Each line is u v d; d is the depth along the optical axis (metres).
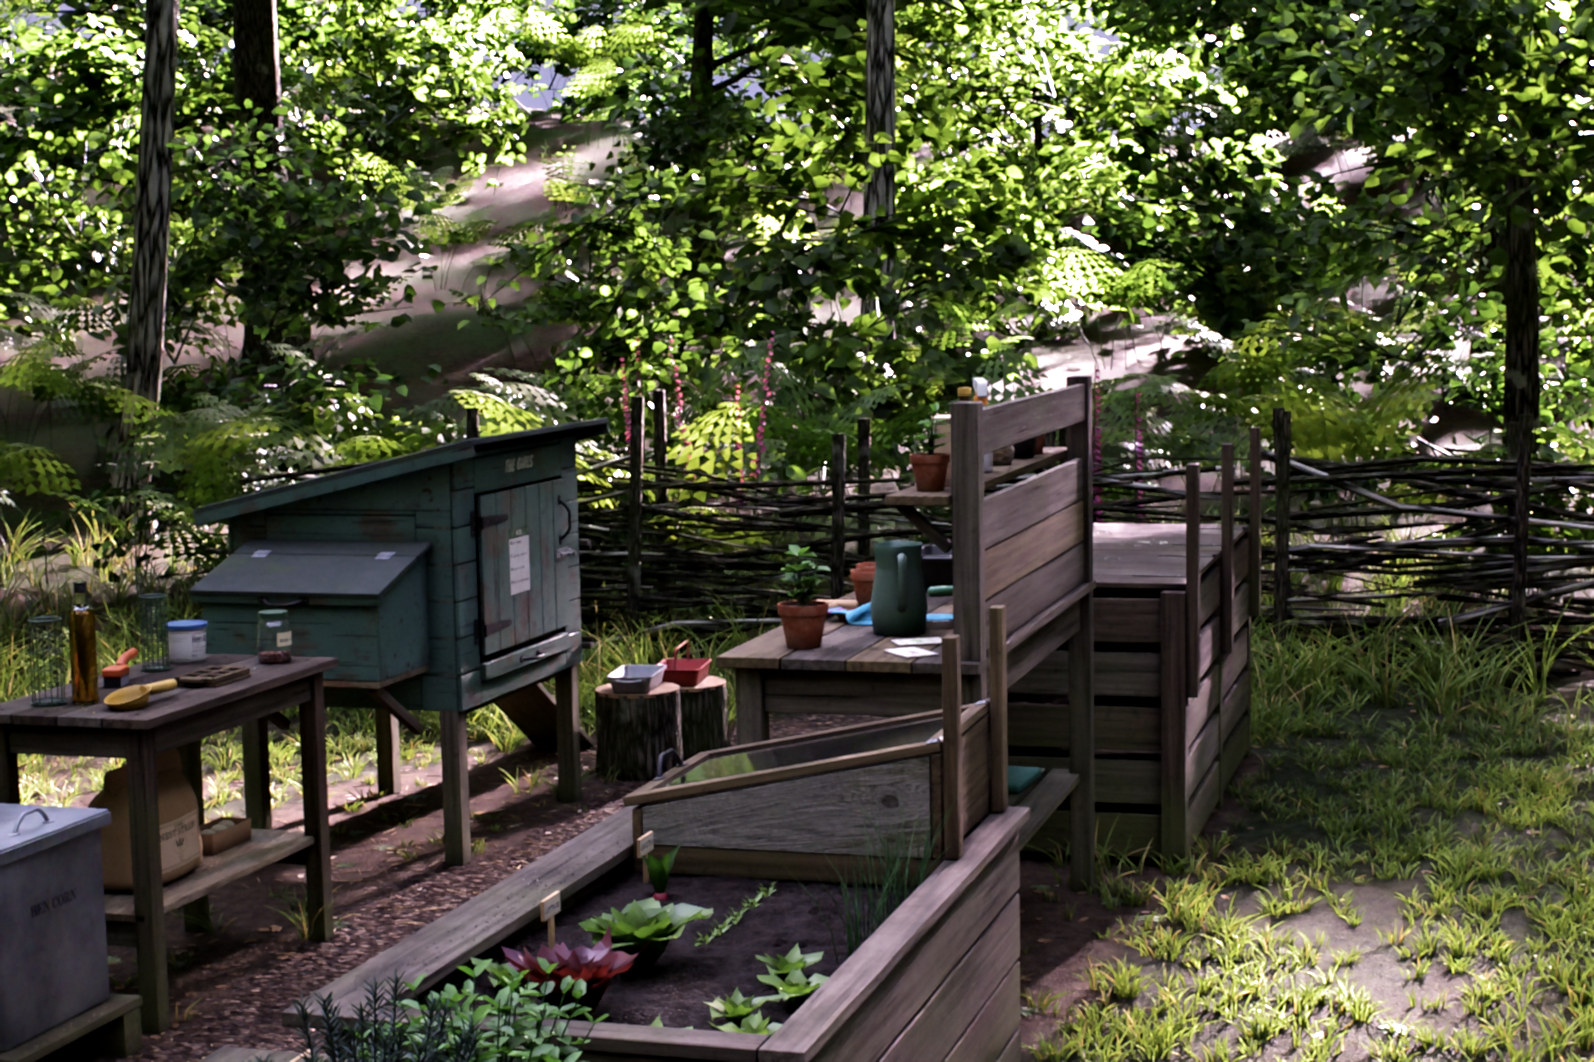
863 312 19.767
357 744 8.854
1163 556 7.437
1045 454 6.326
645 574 10.793
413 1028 2.996
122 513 15.448
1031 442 6.189
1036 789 6.384
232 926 6.413
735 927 4.254
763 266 16.831
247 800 7.240
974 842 4.623
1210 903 6.185
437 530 6.965
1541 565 9.662
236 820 6.211
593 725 9.293
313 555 6.960
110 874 5.635
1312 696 9.041
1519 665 9.615
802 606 5.438
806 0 30.677
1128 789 6.863
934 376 17.135
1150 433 12.576
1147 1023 5.351
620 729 8.211
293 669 6.050
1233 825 7.334
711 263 27.552
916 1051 4.092
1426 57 11.619
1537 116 12.193
